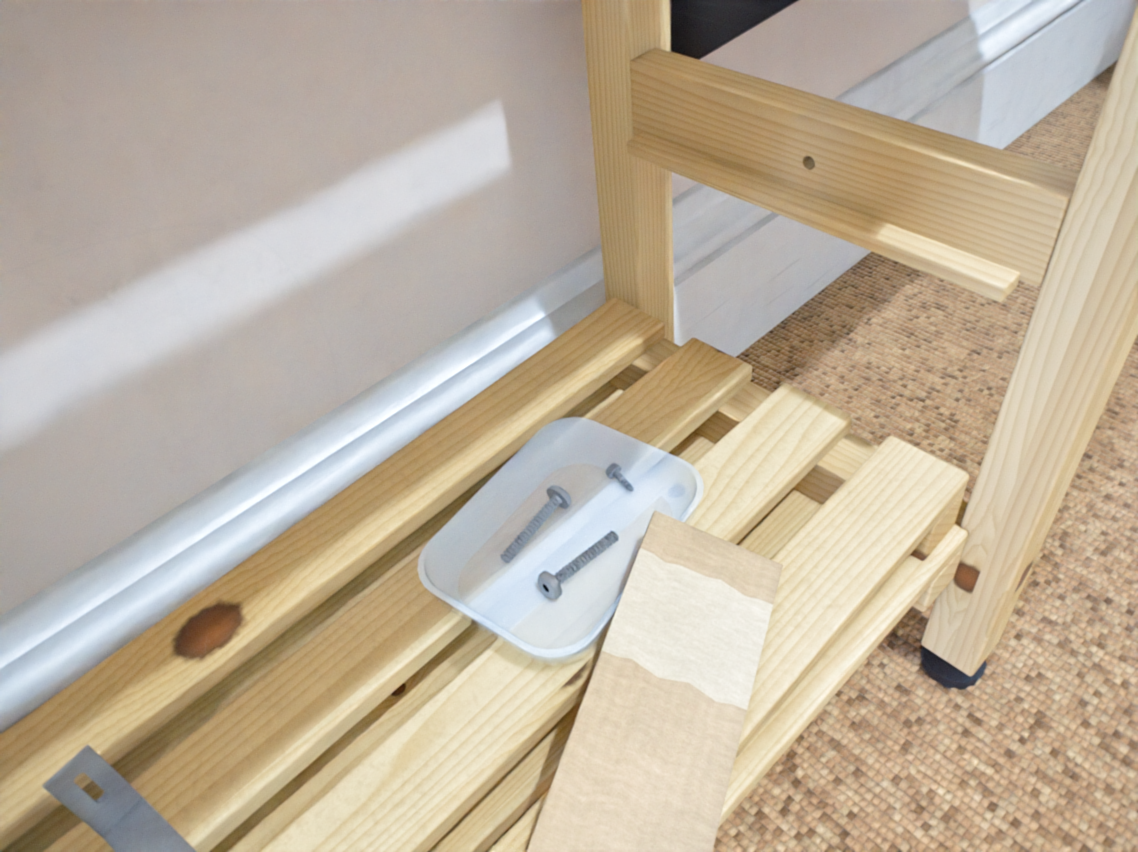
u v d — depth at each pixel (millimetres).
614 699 336
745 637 358
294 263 439
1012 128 960
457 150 477
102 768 320
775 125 395
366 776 341
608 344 511
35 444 390
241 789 342
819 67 684
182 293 405
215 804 339
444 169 477
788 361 750
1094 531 599
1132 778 481
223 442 459
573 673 363
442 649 424
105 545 439
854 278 824
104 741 362
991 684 527
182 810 338
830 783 494
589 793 316
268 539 485
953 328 761
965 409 691
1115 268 319
